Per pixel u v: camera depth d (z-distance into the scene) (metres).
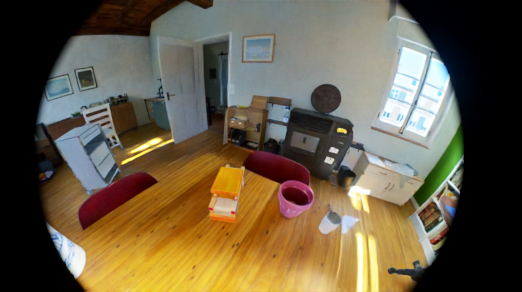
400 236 0.924
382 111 1.312
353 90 1.361
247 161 0.936
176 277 0.288
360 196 1.512
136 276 0.257
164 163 1.939
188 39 2.101
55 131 1.272
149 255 0.325
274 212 0.529
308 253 0.377
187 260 0.339
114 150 2.156
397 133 1.307
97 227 0.346
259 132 2.129
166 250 0.354
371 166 1.326
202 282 0.289
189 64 2.147
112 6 1.134
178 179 0.662
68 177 1.298
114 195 0.533
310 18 1.172
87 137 0.990
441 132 0.876
